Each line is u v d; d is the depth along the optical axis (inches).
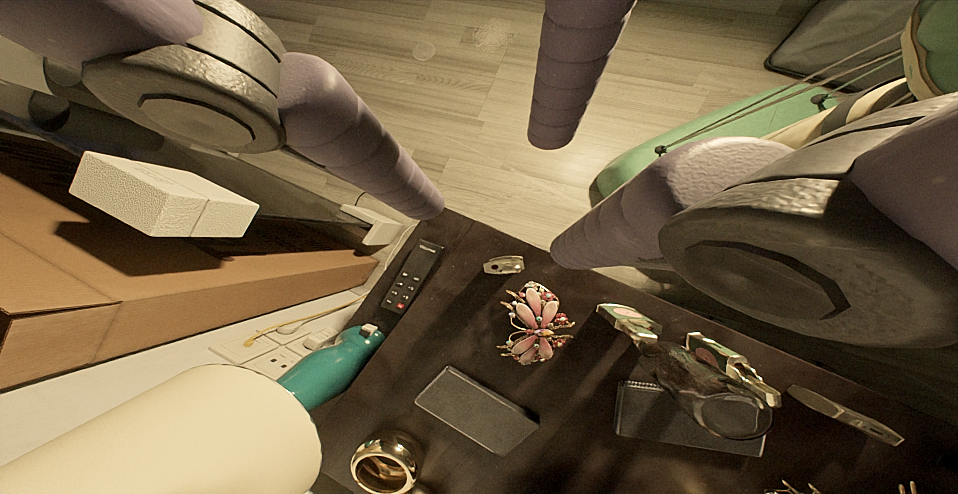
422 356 10.58
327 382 12.12
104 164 12.68
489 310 9.92
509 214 34.23
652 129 30.49
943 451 7.80
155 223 12.44
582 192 32.42
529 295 8.93
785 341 29.88
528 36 32.04
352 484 11.71
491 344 10.02
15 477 5.32
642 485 9.45
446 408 10.20
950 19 8.06
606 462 9.61
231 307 19.65
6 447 10.43
